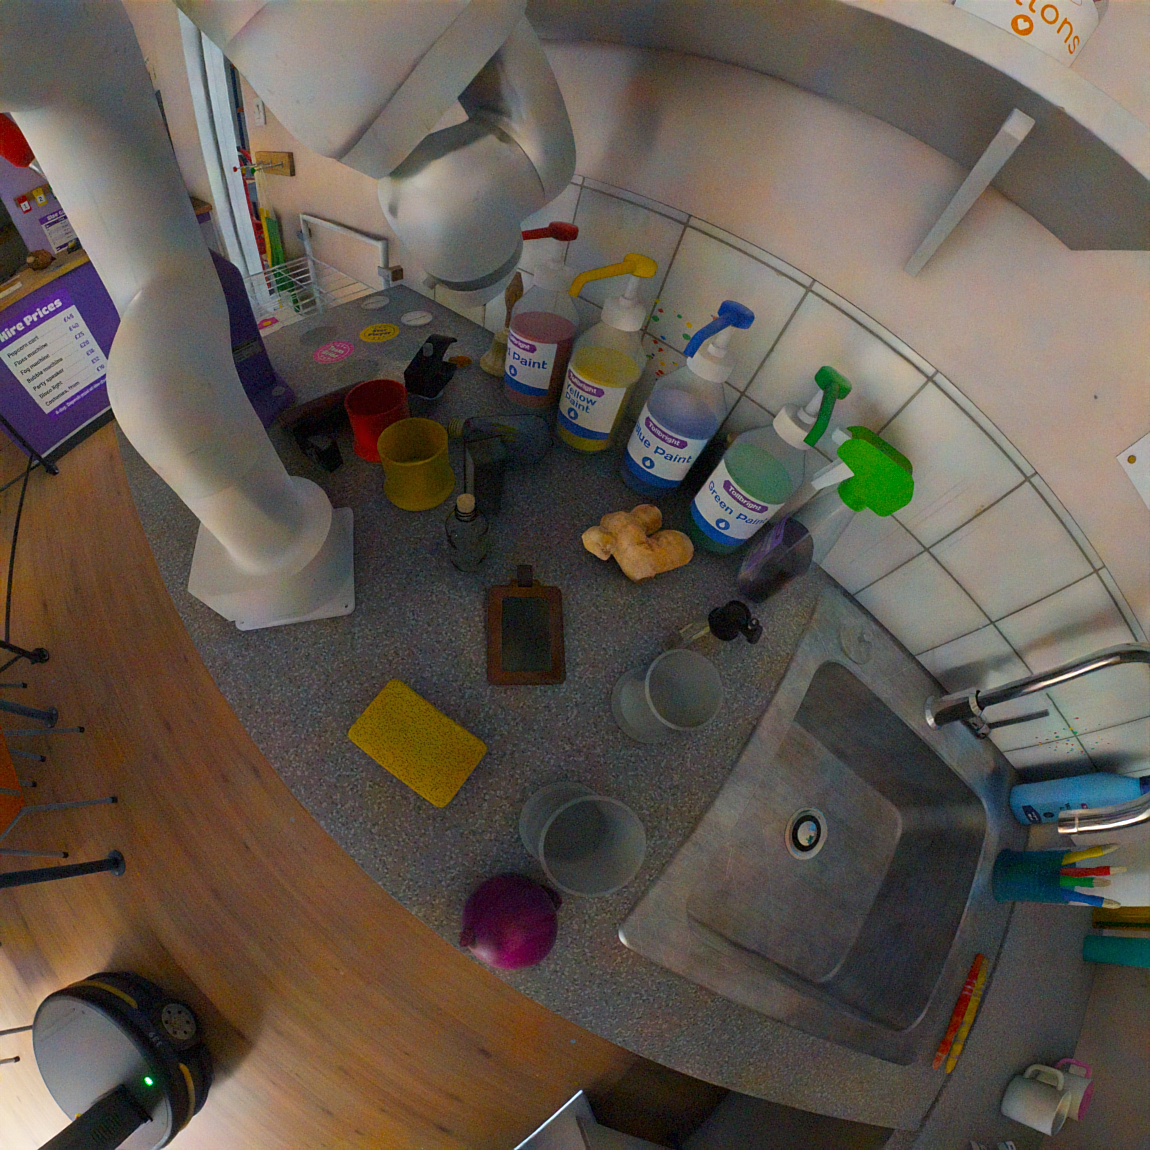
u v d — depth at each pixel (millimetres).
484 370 560
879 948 352
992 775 407
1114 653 203
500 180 149
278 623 321
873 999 283
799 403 394
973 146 103
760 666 419
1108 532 212
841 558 482
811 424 325
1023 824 374
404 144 112
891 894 418
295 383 476
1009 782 410
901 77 81
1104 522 212
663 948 256
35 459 942
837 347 325
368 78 75
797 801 510
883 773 504
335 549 324
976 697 387
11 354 605
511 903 214
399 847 263
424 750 283
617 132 285
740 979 245
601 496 485
